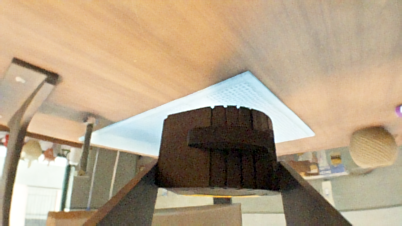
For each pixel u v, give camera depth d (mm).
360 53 154
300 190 89
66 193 2324
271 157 103
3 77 174
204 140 96
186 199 2359
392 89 209
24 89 186
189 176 106
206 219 353
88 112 261
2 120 267
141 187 98
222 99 224
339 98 232
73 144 2051
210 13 121
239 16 123
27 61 155
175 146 119
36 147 1780
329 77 189
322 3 112
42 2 105
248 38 141
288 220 103
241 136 95
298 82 198
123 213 78
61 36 133
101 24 126
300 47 150
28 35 128
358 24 125
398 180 1316
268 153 105
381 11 112
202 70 177
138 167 3081
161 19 124
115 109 253
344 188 1529
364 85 202
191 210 327
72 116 273
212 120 117
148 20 125
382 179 1387
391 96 226
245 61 166
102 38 138
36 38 132
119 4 112
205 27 132
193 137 99
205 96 217
